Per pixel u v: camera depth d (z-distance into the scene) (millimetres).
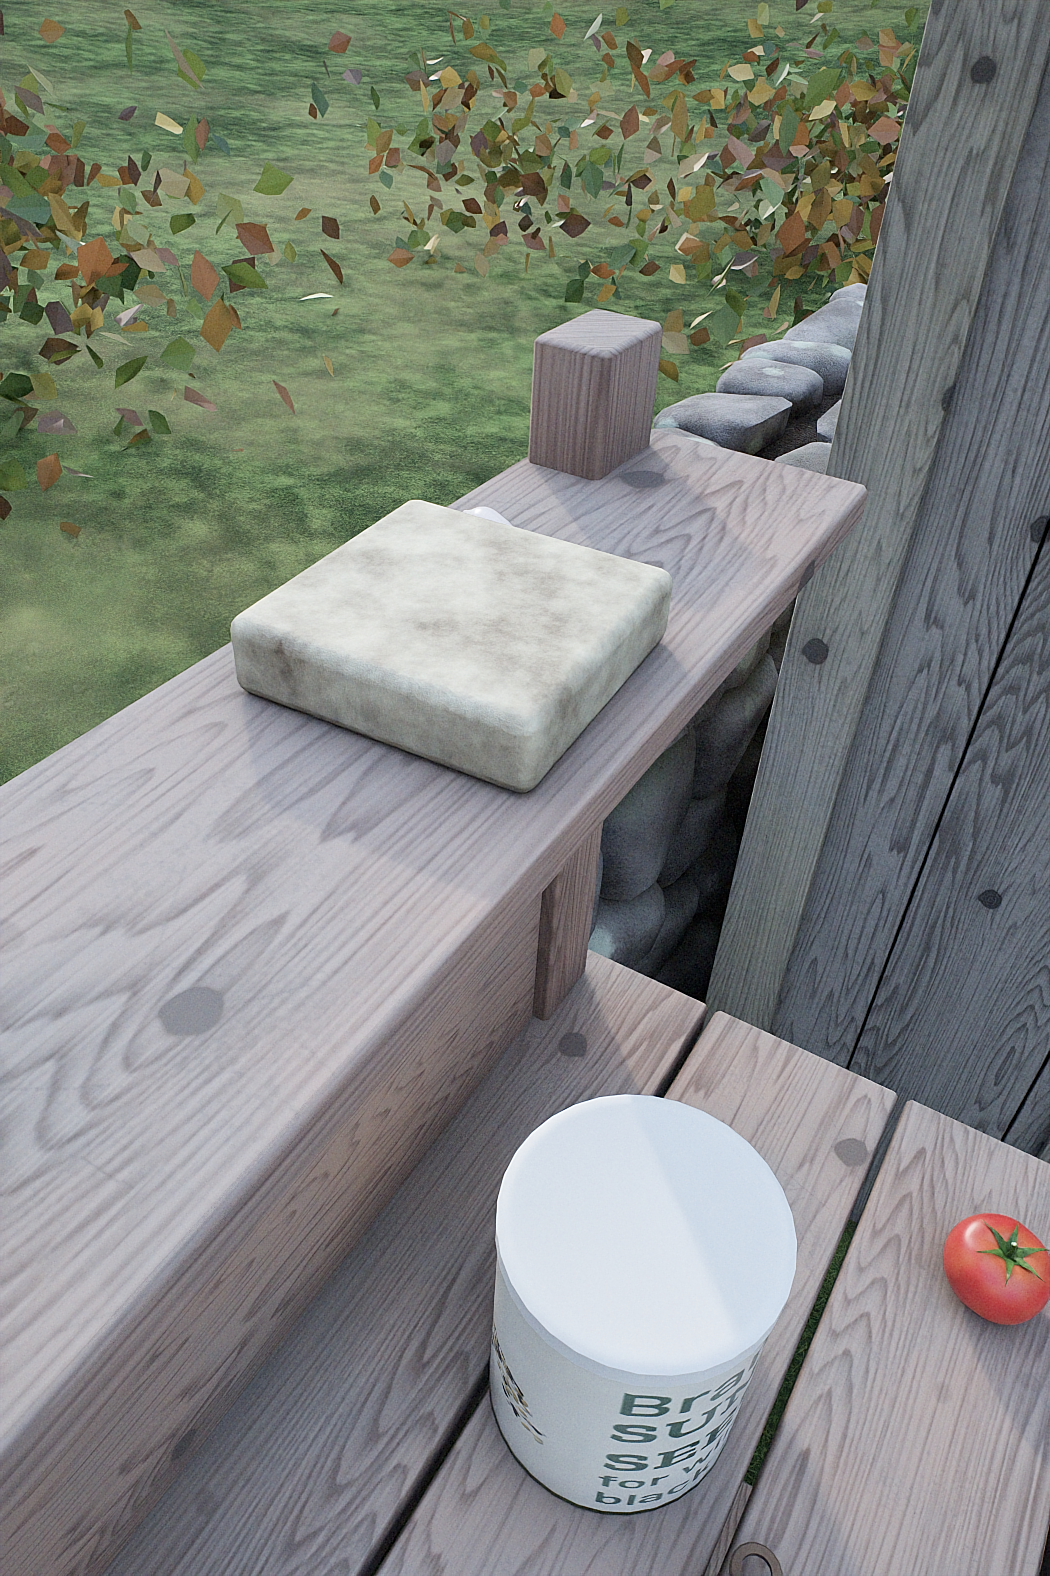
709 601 448
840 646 1119
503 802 344
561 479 533
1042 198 850
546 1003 774
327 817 335
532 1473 553
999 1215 637
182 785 343
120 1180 240
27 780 341
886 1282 647
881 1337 622
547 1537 538
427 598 379
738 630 434
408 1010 283
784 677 1172
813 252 3763
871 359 959
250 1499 545
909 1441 580
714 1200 506
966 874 1204
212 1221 235
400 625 365
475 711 334
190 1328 504
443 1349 606
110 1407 466
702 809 1652
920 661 1102
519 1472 560
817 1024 1440
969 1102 1375
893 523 1025
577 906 749
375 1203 649
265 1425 571
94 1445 466
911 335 933
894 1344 619
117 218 3621
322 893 310
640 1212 499
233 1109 255
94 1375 214
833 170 5030
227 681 388
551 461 539
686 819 1627
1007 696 1075
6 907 300
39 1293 220
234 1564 523
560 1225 493
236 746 359
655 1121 537
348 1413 578
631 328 525
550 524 495
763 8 5083
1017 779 1115
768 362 2351
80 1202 235
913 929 1280
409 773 353
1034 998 1243
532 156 4919
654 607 393
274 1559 526
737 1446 575
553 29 4642
